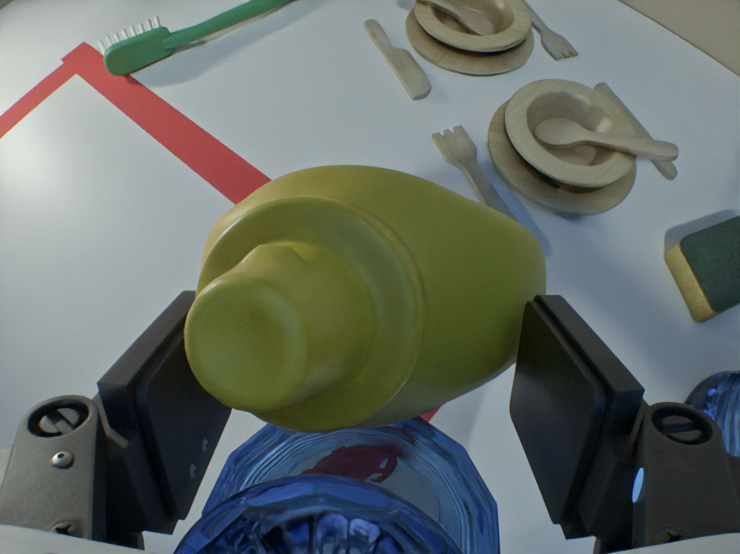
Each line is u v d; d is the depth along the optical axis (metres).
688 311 0.333
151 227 0.363
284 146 0.393
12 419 0.299
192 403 0.083
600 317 0.332
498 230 0.099
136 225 0.364
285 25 0.458
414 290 0.074
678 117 0.414
